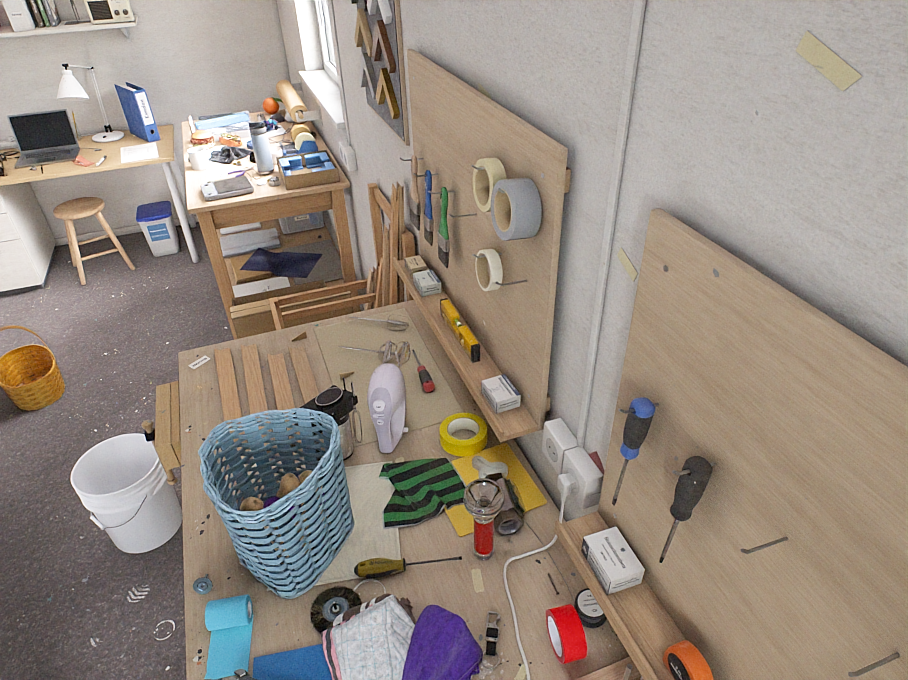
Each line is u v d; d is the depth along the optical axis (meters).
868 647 0.620
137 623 2.144
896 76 0.497
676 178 0.774
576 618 1.089
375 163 2.398
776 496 0.693
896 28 0.488
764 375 0.668
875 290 0.557
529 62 1.060
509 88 1.155
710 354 0.743
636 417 0.861
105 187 4.360
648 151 0.814
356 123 2.563
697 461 0.770
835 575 0.639
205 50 4.116
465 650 1.099
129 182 4.397
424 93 1.536
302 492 1.086
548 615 1.131
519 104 1.132
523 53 1.072
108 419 2.977
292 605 1.221
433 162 1.597
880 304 0.555
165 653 2.057
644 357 0.880
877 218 0.539
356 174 2.832
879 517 0.572
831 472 0.612
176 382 1.782
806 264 0.620
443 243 1.544
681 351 0.796
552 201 1.032
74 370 3.289
